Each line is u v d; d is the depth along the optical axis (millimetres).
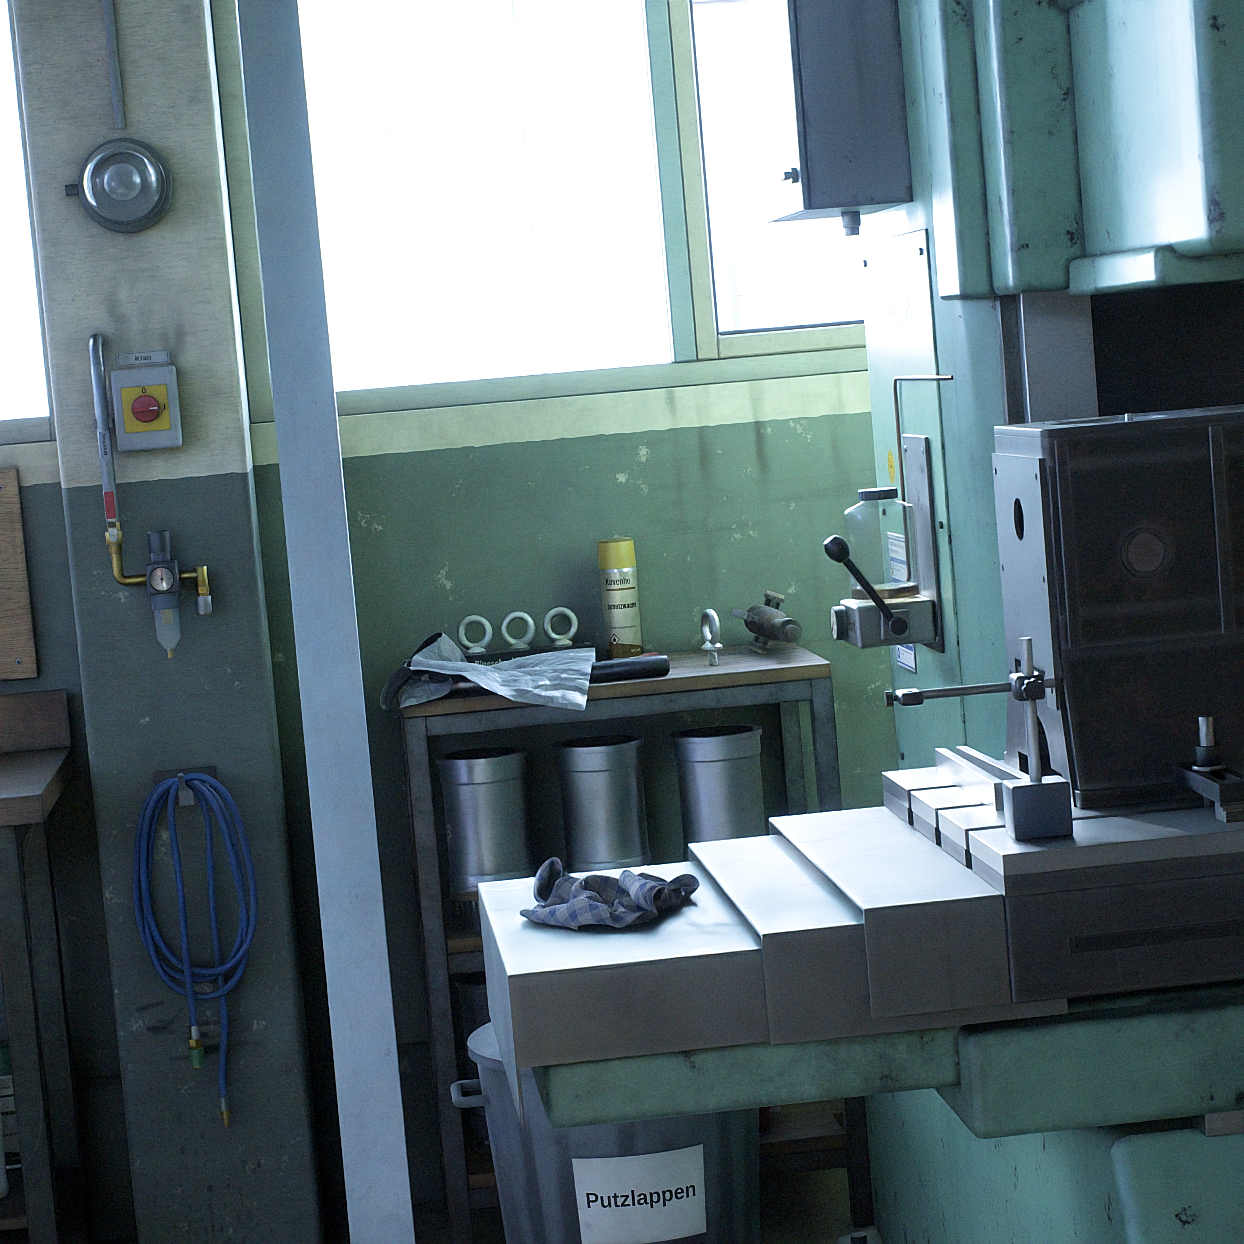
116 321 4774
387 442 5182
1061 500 3160
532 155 5269
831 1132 4933
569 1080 2980
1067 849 2922
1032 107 3611
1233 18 3108
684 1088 2993
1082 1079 2984
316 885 5230
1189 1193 3068
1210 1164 3080
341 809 4711
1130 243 3423
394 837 5238
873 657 5301
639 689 4829
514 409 5201
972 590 3923
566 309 5296
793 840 3342
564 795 5048
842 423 5263
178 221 4772
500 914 3239
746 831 5023
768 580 5271
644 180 5293
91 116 4745
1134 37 3330
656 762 5275
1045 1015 2957
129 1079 4871
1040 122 3614
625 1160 4198
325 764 4720
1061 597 3174
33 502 5128
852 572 4077
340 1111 4640
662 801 5282
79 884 5187
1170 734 3172
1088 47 3523
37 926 5050
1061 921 2927
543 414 5207
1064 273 3631
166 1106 4881
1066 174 3622
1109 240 3510
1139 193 3367
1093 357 3778
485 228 5270
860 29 4040
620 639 5150
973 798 3275
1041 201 3621
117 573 4749
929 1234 4172
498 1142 4318
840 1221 4976
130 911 4850
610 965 2926
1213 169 3121
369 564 5196
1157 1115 2996
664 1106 2992
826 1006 2933
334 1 5212
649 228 5300
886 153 4057
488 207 5268
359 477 5182
